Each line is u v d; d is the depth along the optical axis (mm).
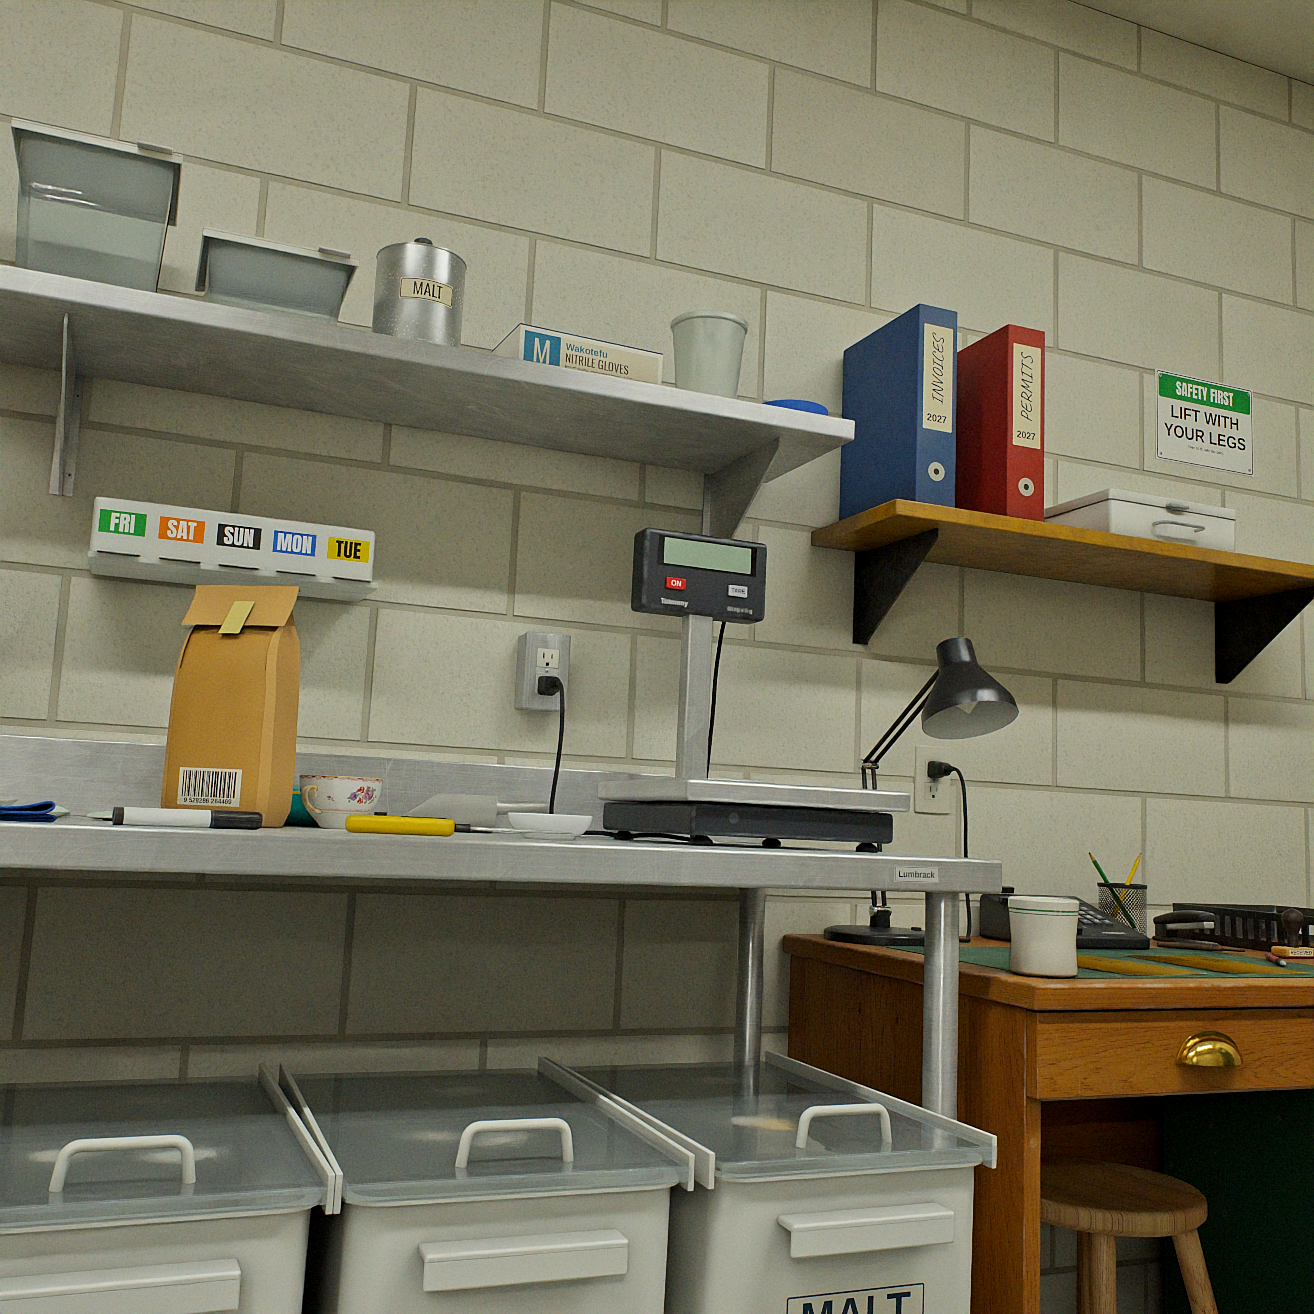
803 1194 1230
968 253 2346
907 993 1734
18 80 1755
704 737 1873
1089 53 2512
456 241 1971
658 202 2115
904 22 2347
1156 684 2409
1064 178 2453
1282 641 2540
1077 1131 2191
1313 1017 1653
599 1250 1115
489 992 1867
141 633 1739
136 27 1823
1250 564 2172
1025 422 2040
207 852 1177
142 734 1727
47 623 1696
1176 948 2096
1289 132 2705
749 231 2173
